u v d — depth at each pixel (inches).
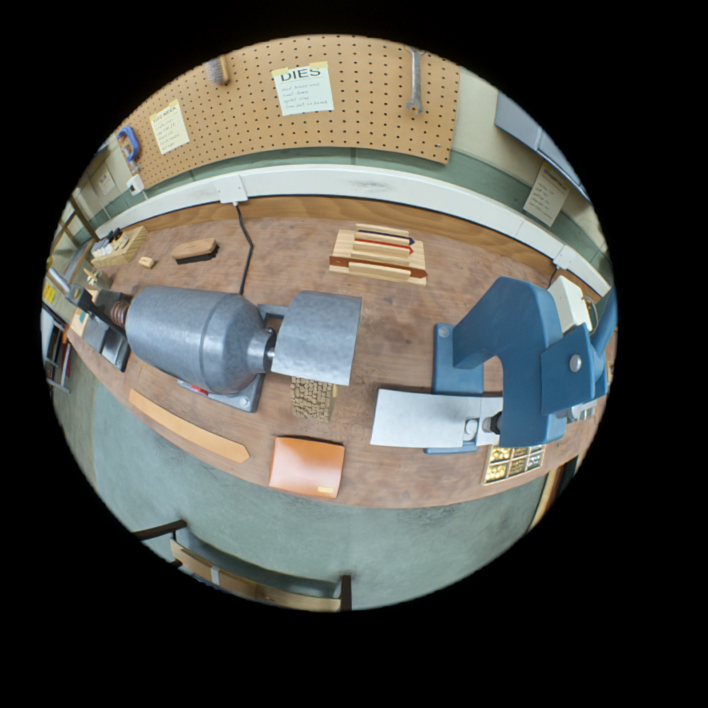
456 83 4.92
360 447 12.32
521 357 6.11
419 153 12.44
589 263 11.16
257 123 11.65
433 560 23.19
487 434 9.40
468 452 10.68
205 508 33.80
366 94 8.59
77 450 29.80
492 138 8.53
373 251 18.05
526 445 4.22
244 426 13.16
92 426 39.26
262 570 24.45
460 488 10.01
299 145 13.83
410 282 16.96
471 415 10.10
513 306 7.10
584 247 10.25
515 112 3.66
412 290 16.96
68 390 43.07
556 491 18.79
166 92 5.10
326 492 10.48
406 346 15.02
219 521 32.30
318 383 7.03
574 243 11.27
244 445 12.52
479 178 12.90
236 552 27.29
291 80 7.70
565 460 7.40
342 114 10.69
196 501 34.48
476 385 12.49
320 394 7.19
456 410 10.37
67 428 33.52
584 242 9.75
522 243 15.94
